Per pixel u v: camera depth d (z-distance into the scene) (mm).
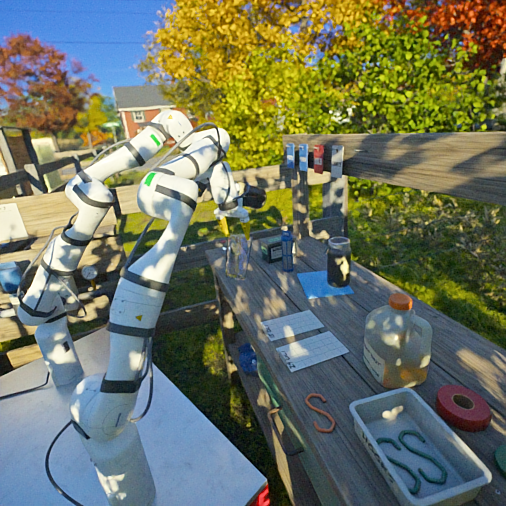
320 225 1944
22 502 700
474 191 662
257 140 6599
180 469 734
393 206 4838
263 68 6633
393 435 580
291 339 871
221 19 10205
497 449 531
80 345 1222
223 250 1557
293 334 886
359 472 530
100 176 847
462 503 475
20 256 1387
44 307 910
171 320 1833
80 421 537
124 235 4781
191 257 1744
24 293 1350
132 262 1648
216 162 867
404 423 600
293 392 699
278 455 1098
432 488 494
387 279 2624
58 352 991
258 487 681
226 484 693
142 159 855
